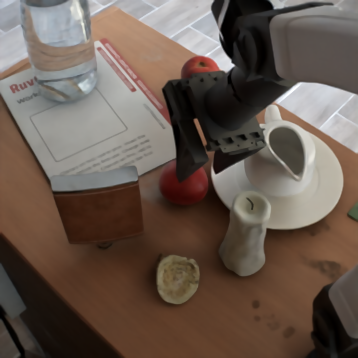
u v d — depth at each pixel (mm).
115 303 647
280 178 678
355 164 793
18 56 2374
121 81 895
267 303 650
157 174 777
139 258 689
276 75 479
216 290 661
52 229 714
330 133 2097
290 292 659
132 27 995
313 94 2236
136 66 925
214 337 621
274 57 472
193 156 620
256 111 597
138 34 982
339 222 727
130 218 657
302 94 2235
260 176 701
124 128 828
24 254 687
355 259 689
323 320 499
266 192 717
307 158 669
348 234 714
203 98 631
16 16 2571
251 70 510
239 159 685
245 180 757
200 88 635
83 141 810
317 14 429
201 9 2606
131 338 618
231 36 575
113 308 643
